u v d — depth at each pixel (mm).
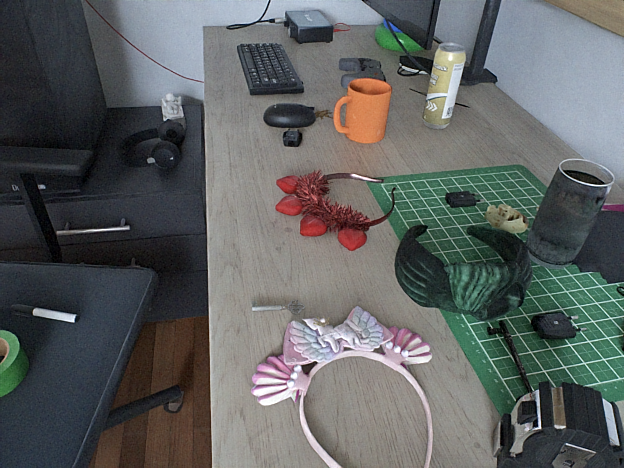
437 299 557
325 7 1561
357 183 795
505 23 1167
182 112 1442
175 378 1338
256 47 1250
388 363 513
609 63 868
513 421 429
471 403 485
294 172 814
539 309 587
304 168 825
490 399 489
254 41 1345
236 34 1387
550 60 1021
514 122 1005
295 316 565
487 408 481
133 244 1236
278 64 1146
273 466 427
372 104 851
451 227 708
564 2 907
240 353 520
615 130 867
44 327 894
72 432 733
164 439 1200
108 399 792
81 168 909
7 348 781
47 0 1010
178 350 1412
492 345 540
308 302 583
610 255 650
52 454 705
